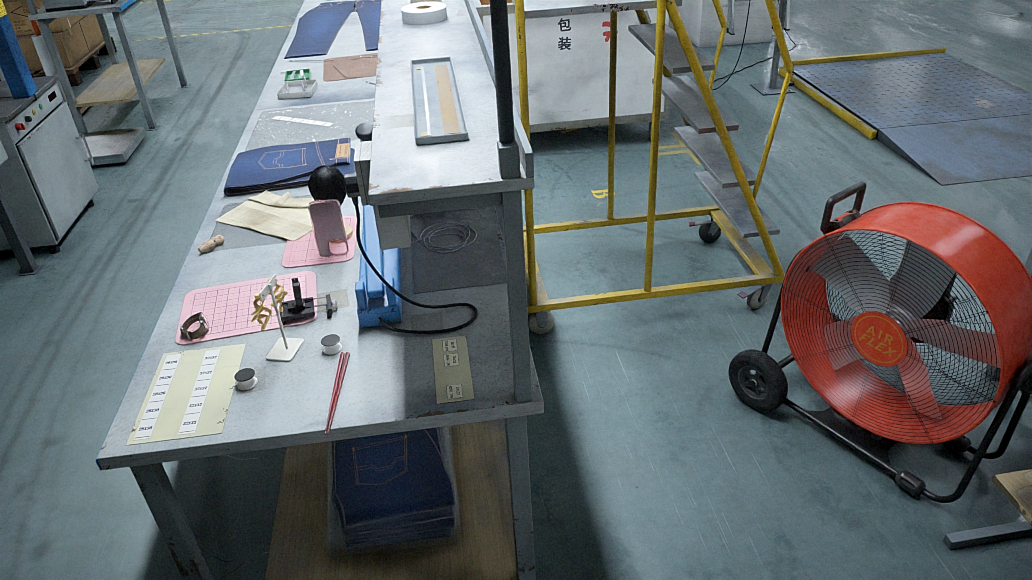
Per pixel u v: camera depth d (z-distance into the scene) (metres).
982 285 1.829
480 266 1.792
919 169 3.917
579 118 4.196
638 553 2.040
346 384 1.456
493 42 1.051
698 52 2.511
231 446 1.344
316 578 1.765
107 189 4.232
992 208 3.535
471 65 1.632
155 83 5.880
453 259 1.826
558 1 2.308
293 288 1.603
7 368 2.876
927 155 3.985
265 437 1.344
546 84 4.066
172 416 1.401
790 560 1.995
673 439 2.390
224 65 6.192
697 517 2.130
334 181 1.834
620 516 2.148
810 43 5.880
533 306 2.771
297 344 1.563
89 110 5.419
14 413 2.652
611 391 2.596
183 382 1.483
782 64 5.475
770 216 3.575
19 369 2.867
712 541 2.060
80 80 5.988
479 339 1.555
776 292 3.044
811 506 2.140
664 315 2.951
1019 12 6.384
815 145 4.239
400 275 1.727
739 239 3.116
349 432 1.364
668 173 4.025
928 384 2.105
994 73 5.112
